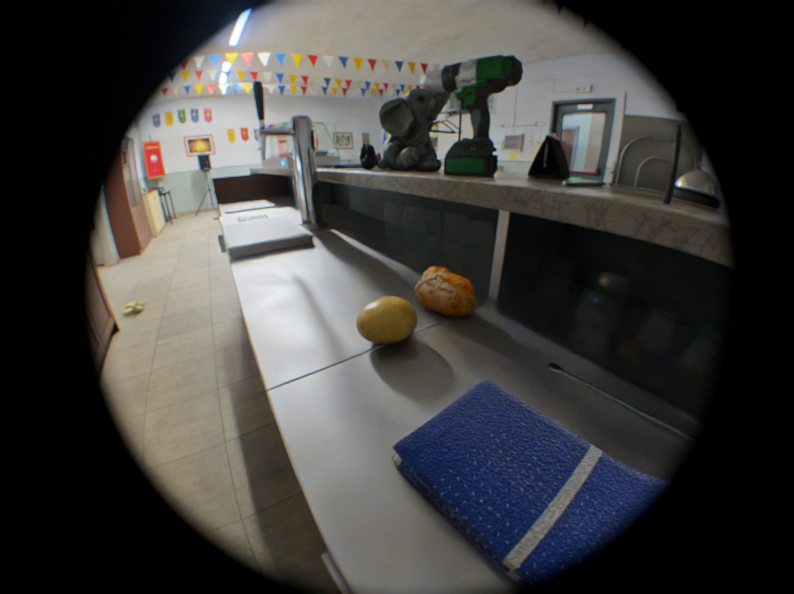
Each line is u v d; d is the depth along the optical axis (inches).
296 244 31.48
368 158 32.79
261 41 141.08
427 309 18.51
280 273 24.34
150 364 63.23
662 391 11.38
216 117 259.37
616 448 9.12
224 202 81.17
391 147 29.91
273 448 45.57
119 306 90.38
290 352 14.41
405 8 116.70
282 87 213.06
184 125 244.92
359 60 161.71
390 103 27.93
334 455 9.27
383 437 9.98
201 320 83.11
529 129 205.71
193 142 255.65
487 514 6.88
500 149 229.37
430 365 13.54
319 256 28.47
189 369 62.66
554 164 21.86
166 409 51.12
